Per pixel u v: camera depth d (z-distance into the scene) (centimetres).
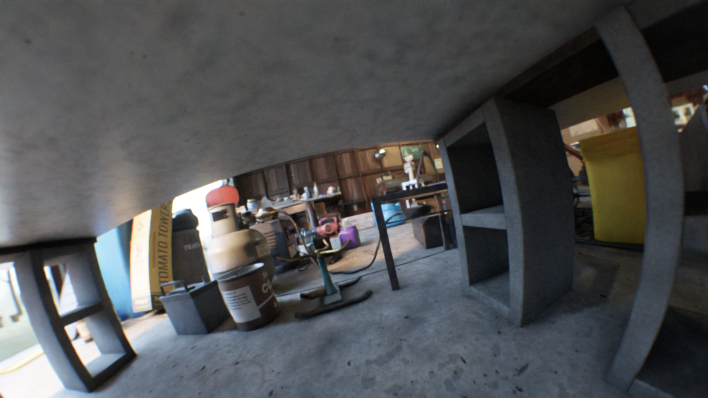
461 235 39.0
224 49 6.9
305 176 396.8
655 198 5.7
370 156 432.0
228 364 25.6
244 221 69.8
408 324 35.2
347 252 129.1
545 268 24.2
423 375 21.6
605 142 29.1
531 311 24.4
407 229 181.4
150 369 17.4
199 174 23.3
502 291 32.9
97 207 10.5
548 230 23.6
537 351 18.5
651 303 6.0
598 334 15.0
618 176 28.5
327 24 8.4
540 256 23.6
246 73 10.2
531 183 22.0
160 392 13.1
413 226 124.1
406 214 64.0
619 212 30.4
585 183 227.6
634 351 6.6
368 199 433.8
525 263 22.8
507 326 26.0
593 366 11.5
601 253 33.3
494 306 31.2
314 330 38.4
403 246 110.0
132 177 12.5
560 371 13.7
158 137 10.5
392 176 440.1
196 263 86.2
